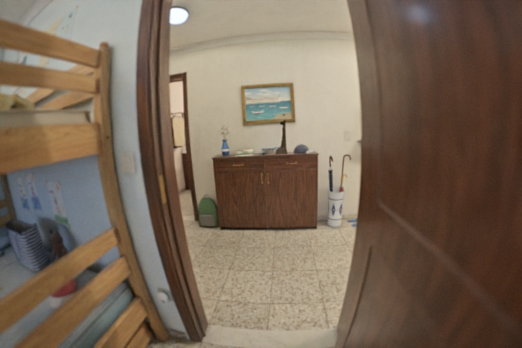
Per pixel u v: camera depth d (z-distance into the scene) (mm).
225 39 2335
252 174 2356
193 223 2748
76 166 829
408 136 396
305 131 2478
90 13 681
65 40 442
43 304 485
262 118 2497
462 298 178
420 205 351
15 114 327
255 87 2426
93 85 634
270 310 1225
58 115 515
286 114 2458
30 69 329
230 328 1069
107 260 912
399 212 439
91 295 531
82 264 534
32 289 290
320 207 2618
